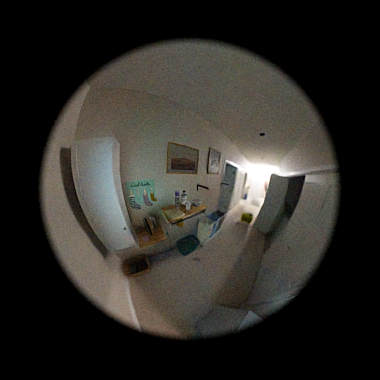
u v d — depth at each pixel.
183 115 0.712
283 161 1.236
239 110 0.538
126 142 0.477
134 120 0.433
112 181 0.377
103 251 0.355
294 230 0.331
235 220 2.338
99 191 0.319
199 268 0.887
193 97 0.489
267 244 1.047
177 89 0.367
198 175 1.184
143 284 0.450
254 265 0.696
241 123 0.793
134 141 0.523
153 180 0.759
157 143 0.674
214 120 0.922
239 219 2.376
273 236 1.078
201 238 1.381
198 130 0.930
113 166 0.369
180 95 0.459
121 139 0.434
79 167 0.166
